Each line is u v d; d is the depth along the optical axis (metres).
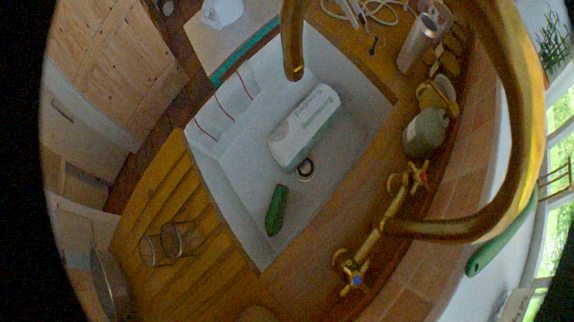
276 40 0.559
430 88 0.373
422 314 0.122
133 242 0.283
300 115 0.570
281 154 0.521
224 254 0.327
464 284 0.094
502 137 0.148
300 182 0.637
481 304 0.076
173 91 1.352
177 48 1.647
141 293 0.225
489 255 0.087
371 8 0.571
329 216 0.357
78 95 0.362
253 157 0.663
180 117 1.355
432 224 0.143
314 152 0.673
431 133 0.304
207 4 0.531
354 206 0.364
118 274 0.181
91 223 0.237
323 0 0.574
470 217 0.090
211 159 0.586
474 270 0.090
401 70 0.466
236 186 0.624
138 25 0.720
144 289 0.237
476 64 0.390
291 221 0.591
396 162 0.394
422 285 0.163
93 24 0.331
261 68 0.566
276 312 0.281
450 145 0.329
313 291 0.302
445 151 0.330
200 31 0.594
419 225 0.166
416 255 0.228
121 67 0.725
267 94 0.685
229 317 0.265
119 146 1.010
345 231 0.346
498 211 0.051
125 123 0.951
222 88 0.492
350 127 0.707
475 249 0.106
